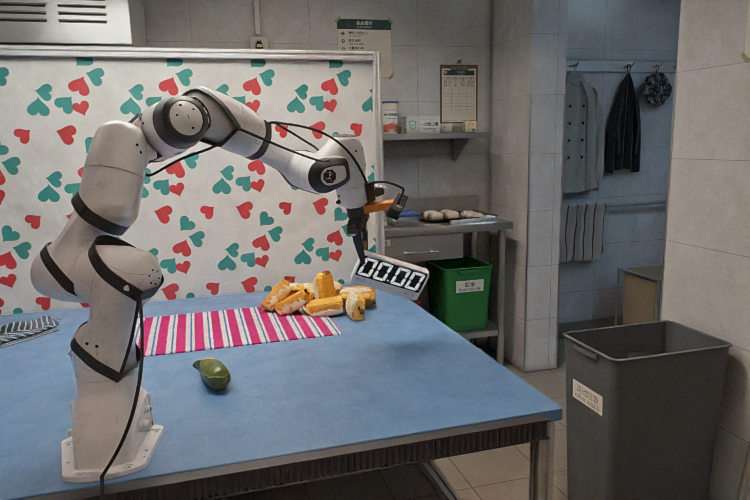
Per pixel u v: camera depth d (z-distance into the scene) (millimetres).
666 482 1976
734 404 1993
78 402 1116
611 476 1914
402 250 3062
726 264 1984
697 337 2067
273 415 1276
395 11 3278
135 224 2173
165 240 2211
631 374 1847
